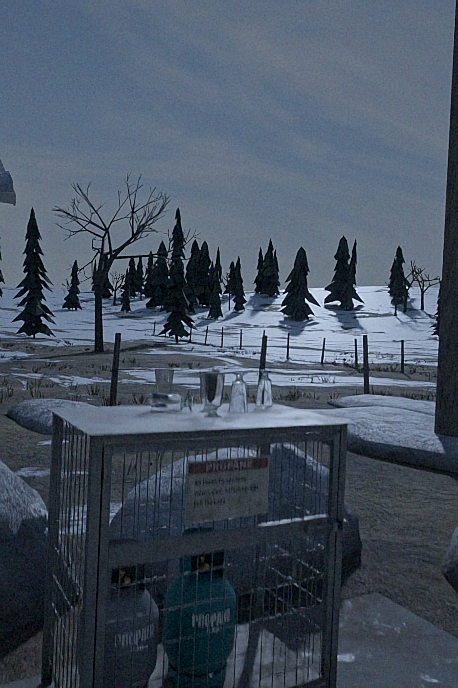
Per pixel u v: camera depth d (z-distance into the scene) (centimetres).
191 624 187.8
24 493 263.3
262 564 241.5
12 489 255.4
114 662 173.1
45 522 262.4
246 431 178.6
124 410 202.0
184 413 201.0
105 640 173.1
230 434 175.7
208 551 172.8
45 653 197.5
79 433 655.9
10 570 239.5
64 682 192.0
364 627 248.3
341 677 210.2
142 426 168.1
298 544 299.8
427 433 629.3
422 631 247.0
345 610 263.4
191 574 197.6
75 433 655.9
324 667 196.5
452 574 301.3
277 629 243.3
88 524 154.7
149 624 165.0
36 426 679.2
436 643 237.4
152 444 163.0
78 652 180.9
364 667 217.4
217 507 173.7
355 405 978.2
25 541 250.0
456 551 302.3
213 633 188.8
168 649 192.3
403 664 220.6
